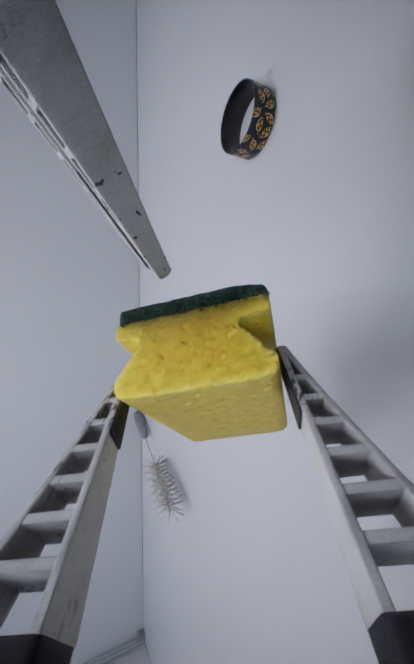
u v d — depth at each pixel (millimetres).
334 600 254
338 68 227
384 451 209
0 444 649
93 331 709
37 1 60
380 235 204
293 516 293
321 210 247
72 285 676
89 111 75
